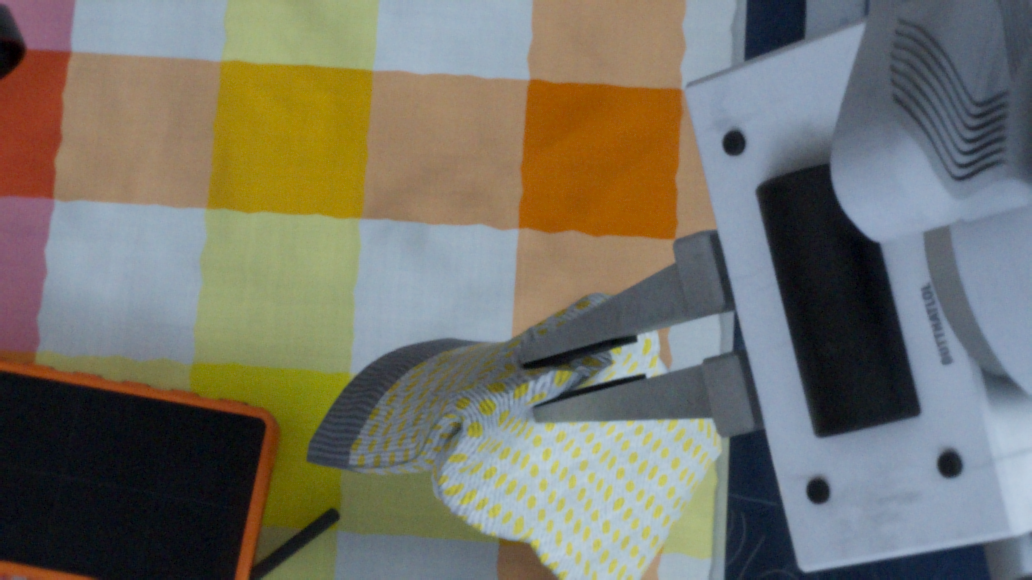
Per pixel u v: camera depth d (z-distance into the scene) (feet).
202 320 2.498
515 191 2.529
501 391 1.923
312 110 2.549
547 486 2.089
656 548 2.327
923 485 1.665
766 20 2.574
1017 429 1.647
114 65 2.561
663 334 2.494
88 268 2.511
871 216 1.453
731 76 1.751
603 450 2.157
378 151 2.539
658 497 2.278
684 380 1.838
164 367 2.487
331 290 2.505
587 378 1.960
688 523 2.450
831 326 1.661
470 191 2.529
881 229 1.461
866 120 1.454
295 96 2.553
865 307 1.657
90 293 2.505
